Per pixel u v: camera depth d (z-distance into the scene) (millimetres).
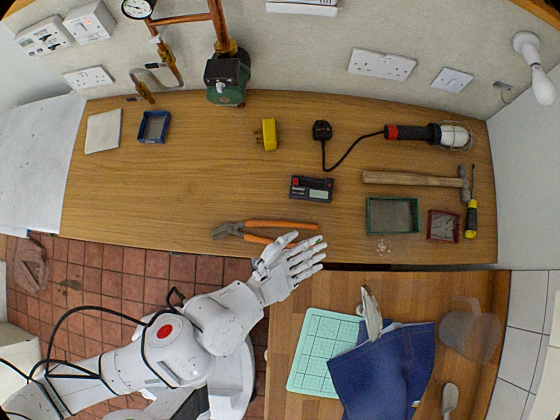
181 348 376
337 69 645
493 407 534
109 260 1600
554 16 231
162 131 714
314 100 754
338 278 687
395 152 733
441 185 706
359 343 646
